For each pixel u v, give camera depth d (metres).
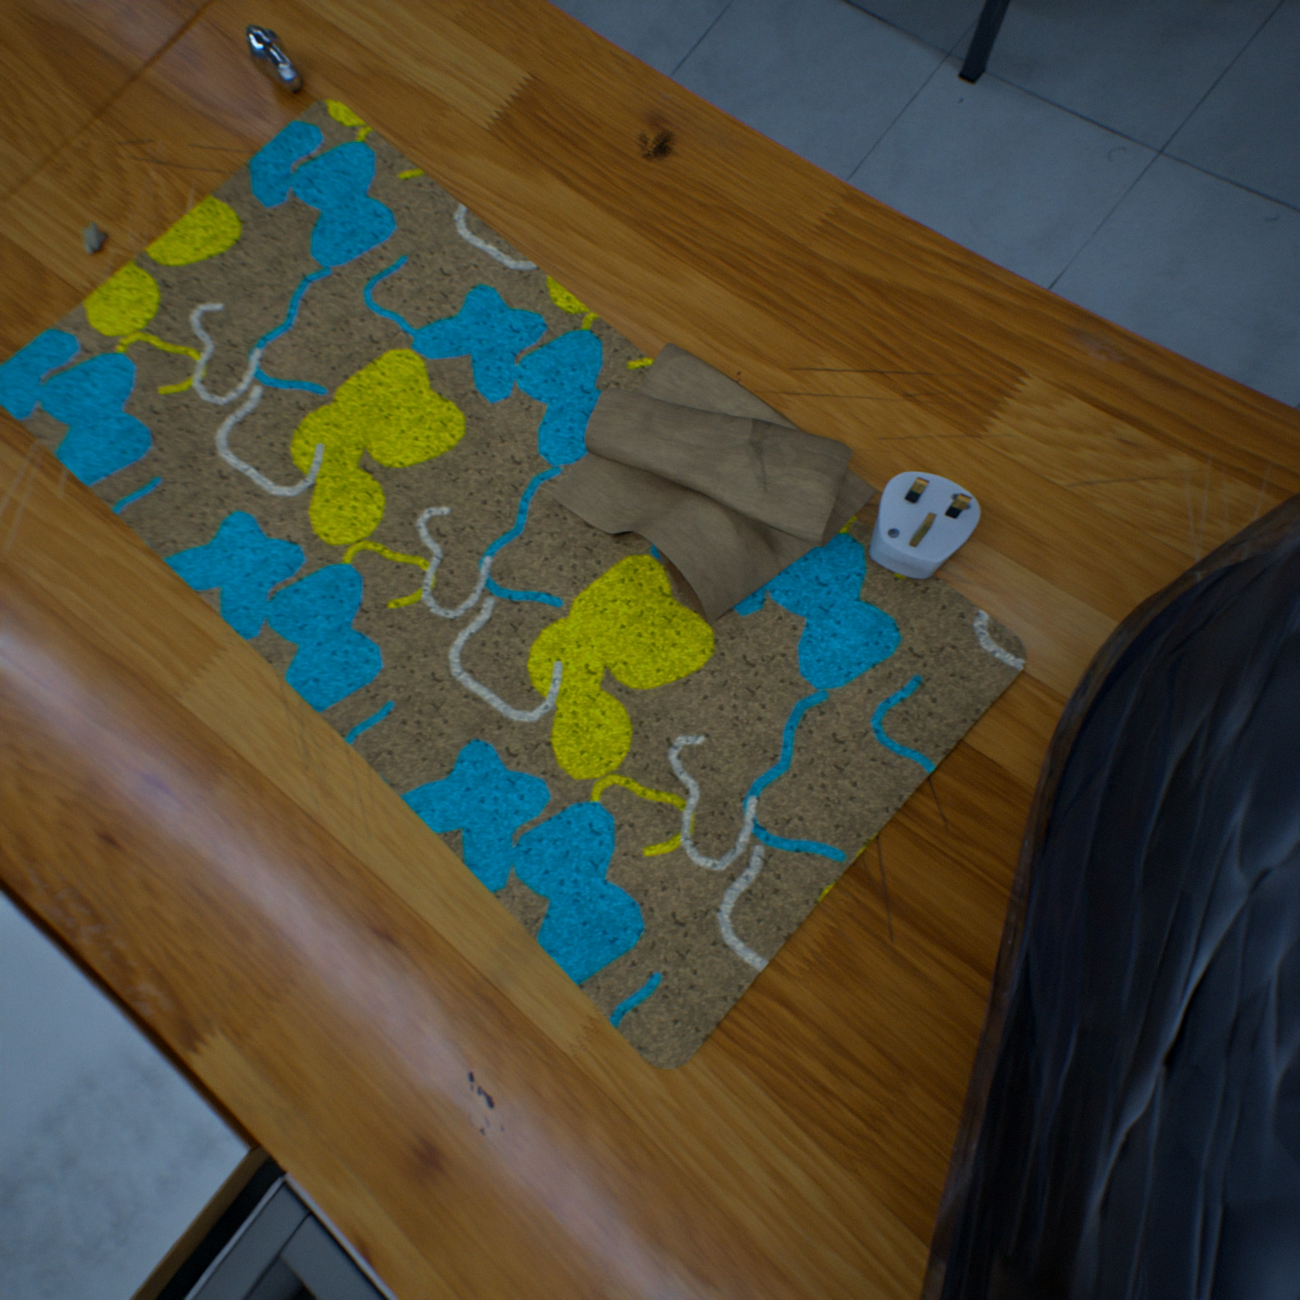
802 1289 0.351
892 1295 0.348
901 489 0.412
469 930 0.398
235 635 0.449
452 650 0.433
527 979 0.390
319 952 0.402
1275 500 0.419
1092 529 0.423
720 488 0.412
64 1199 0.385
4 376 0.499
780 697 0.411
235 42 0.554
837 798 0.396
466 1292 0.361
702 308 0.478
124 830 0.426
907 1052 0.369
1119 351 0.447
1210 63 1.381
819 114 1.433
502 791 0.411
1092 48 1.410
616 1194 0.365
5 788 0.437
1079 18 1.427
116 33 0.562
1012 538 0.426
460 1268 0.363
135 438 0.483
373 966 0.398
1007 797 0.393
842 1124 0.364
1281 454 0.425
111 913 0.416
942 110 1.411
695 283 0.482
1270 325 1.261
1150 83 1.383
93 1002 0.406
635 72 0.523
